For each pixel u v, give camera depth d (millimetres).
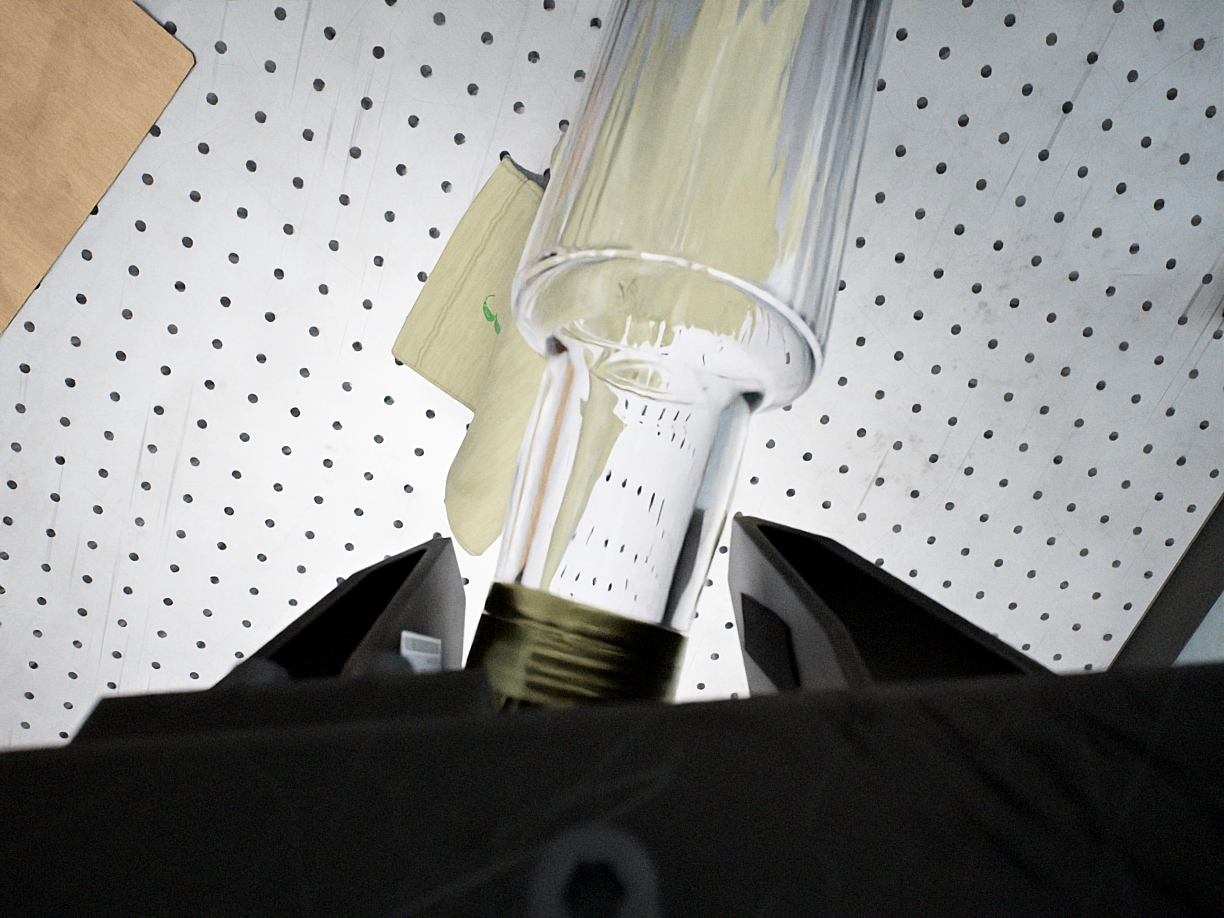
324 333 365
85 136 332
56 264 350
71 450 380
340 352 368
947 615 74
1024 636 434
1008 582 422
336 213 347
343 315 362
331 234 350
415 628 77
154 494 389
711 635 427
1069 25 330
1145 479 403
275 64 333
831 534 408
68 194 339
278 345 366
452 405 378
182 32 321
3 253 347
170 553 400
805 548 88
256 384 372
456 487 303
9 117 328
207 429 378
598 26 334
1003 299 369
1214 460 401
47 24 316
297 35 323
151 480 386
